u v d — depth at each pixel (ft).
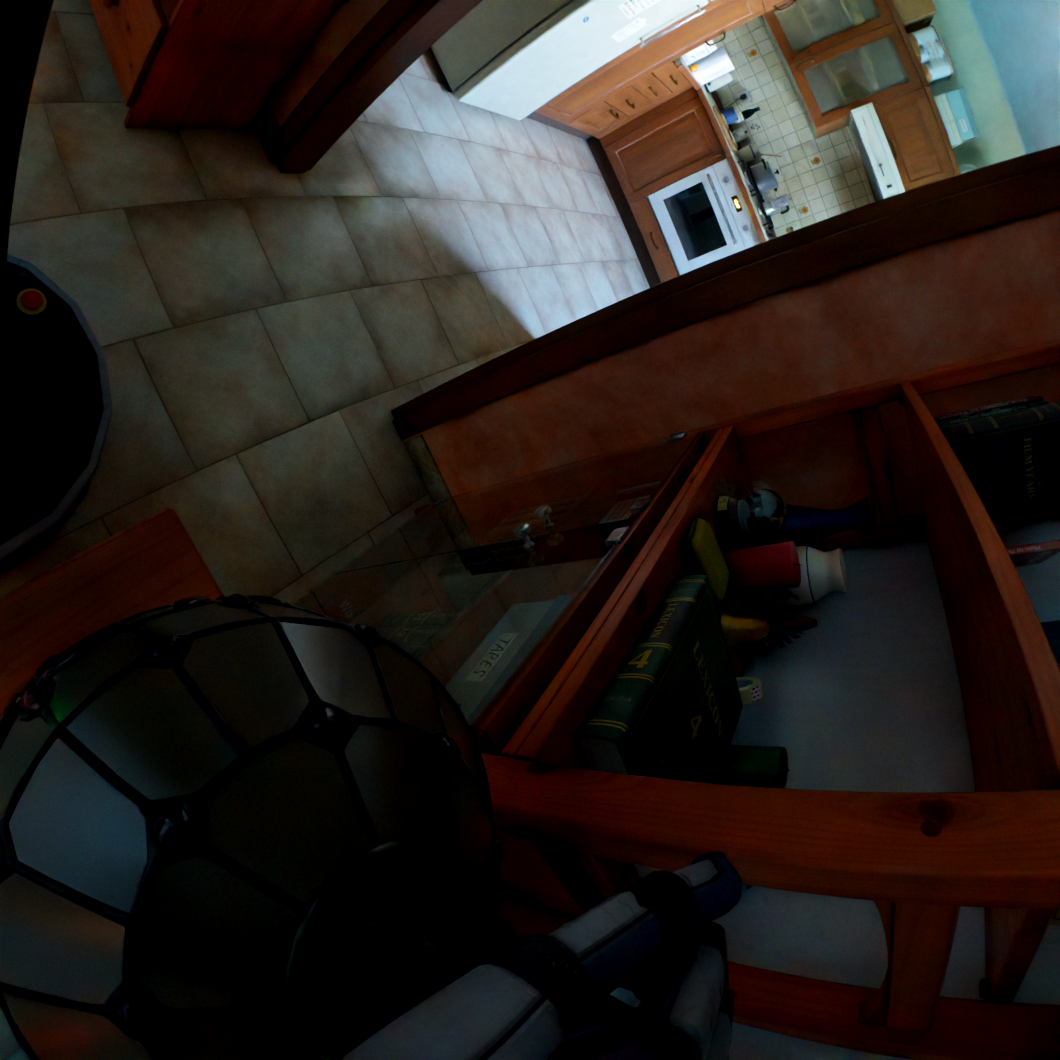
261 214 3.933
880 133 7.547
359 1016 0.288
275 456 3.841
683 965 0.268
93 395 2.207
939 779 1.460
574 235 8.729
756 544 2.942
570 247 8.496
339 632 0.539
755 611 2.714
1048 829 0.461
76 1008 0.232
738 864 0.692
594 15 5.190
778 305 2.787
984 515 1.118
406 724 0.478
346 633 0.545
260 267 3.897
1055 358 1.881
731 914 1.413
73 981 0.238
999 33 5.744
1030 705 0.673
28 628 0.838
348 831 0.362
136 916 0.262
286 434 3.942
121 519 2.884
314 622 0.524
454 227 6.043
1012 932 0.664
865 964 1.071
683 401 3.388
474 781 0.530
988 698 1.077
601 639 1.452
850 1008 0.899
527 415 4.084
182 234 3.358
